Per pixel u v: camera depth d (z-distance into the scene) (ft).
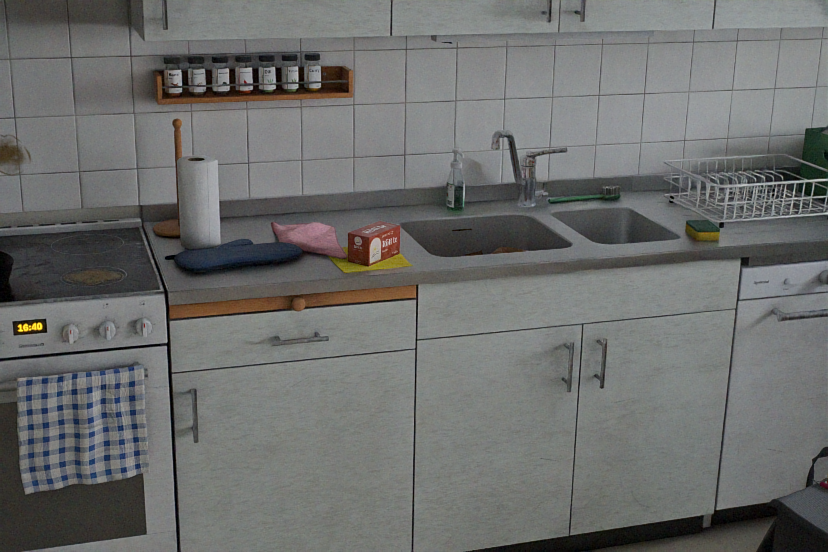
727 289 10.572
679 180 12.327
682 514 11.189
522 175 11.474
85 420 8.861
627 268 10.203
